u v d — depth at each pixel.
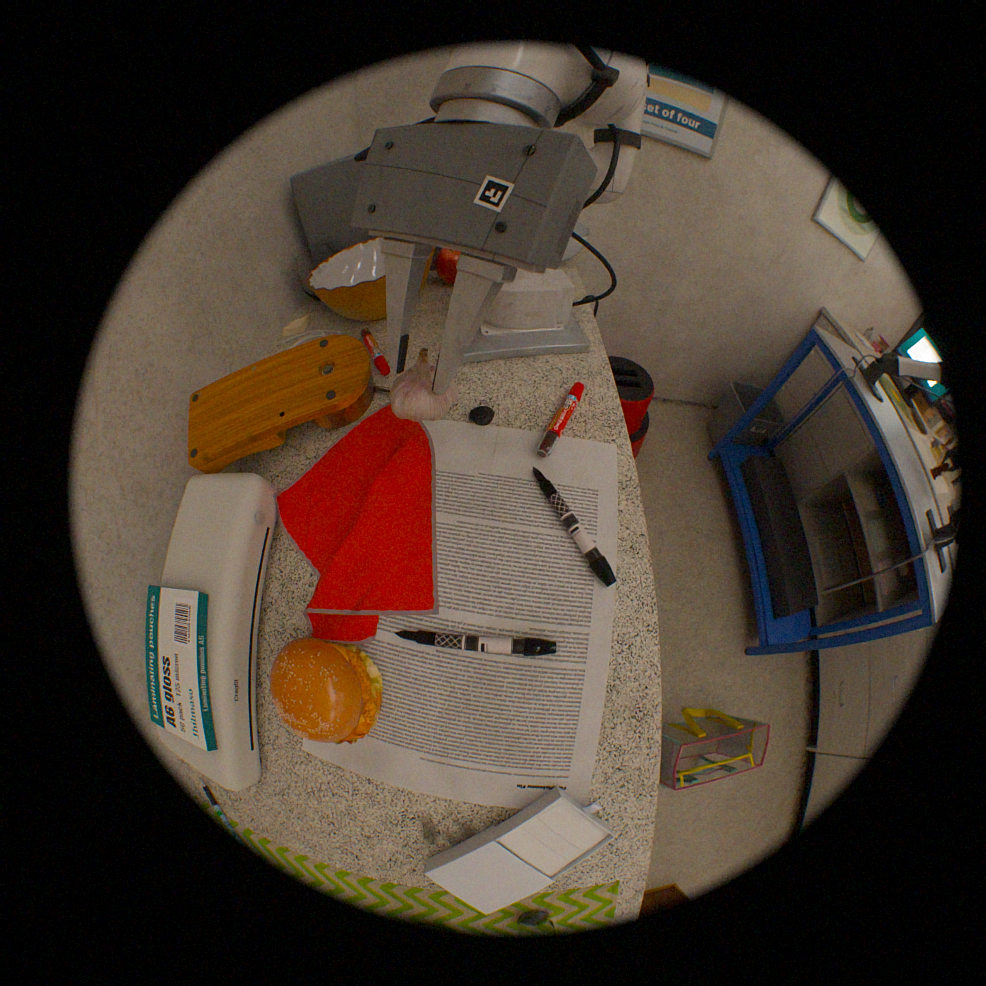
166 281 0.175
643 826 0.181
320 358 0.324
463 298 0.173
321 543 0.308
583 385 0.409
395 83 0.314
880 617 0.556
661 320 1.187
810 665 0.977
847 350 0.650
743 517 1.194
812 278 0.767
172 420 0.257
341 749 0.211
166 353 0.220
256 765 0.161
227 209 0.220
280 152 0.250
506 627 0.284
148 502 0.219
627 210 0.758
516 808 0.199
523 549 0.320
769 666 1.004
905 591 0.647
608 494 0.352
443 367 0.210
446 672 0.261
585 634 0.284
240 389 0.286
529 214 0.115
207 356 0.306
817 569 1.117
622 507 0.347
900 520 0.824
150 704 0.114
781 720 0.866
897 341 0.791
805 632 0.932
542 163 0.096
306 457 0.357
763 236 0.697
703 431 1.570
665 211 0.732
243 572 0.231
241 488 0.252
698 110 0.335
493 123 0.086
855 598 1.029
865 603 1.002
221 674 0.172
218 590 0.204
